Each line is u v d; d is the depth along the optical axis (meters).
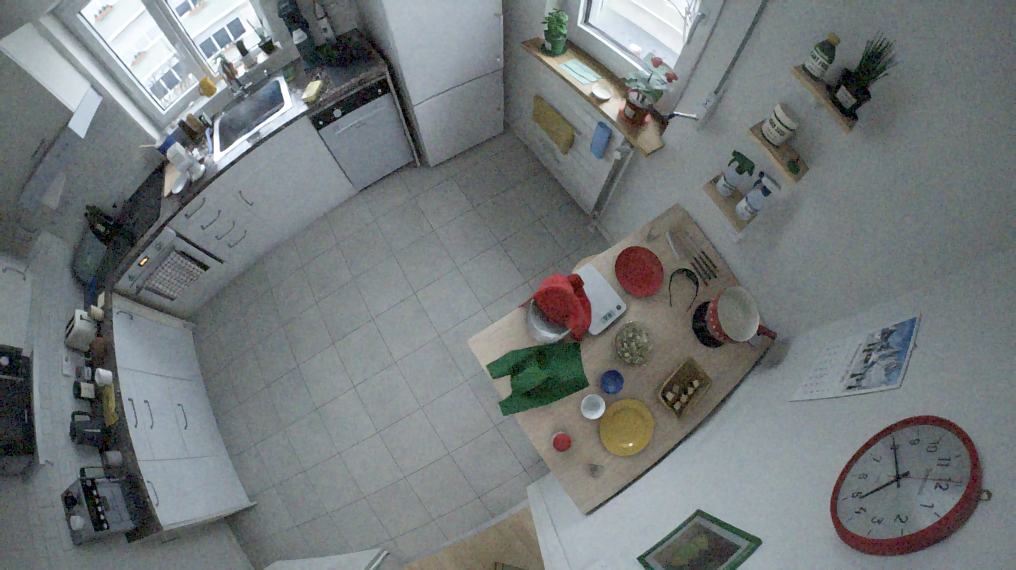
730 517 0.484
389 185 2.248
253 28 1.203
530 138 2.243
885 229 0.481
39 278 0.678
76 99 0.524
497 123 2.208
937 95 0.192
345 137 1.683
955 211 0.242
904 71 0.242
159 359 1.380
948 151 0.217
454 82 1.691
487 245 2.078
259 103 1.523
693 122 0.960
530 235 2.094
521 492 1.603
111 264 1.132
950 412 0.152
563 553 0.762
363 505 1.572
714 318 0.974
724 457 0.725
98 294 1.069
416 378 1.824
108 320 1.014
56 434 0.516
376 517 1.549
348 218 2.173
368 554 1.393
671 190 1.329
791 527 0.319
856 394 0.434
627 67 1.230
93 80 0.616
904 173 0.362
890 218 0.453
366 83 1.470
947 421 0.140
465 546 1.495
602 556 0.660
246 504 1.425
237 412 1.734
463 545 1.497
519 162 2.281
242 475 1.587
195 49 1.094
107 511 0.499
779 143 0.669
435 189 2.223
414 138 2.175
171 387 1.381
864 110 0.404
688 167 1.164
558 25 1.238
